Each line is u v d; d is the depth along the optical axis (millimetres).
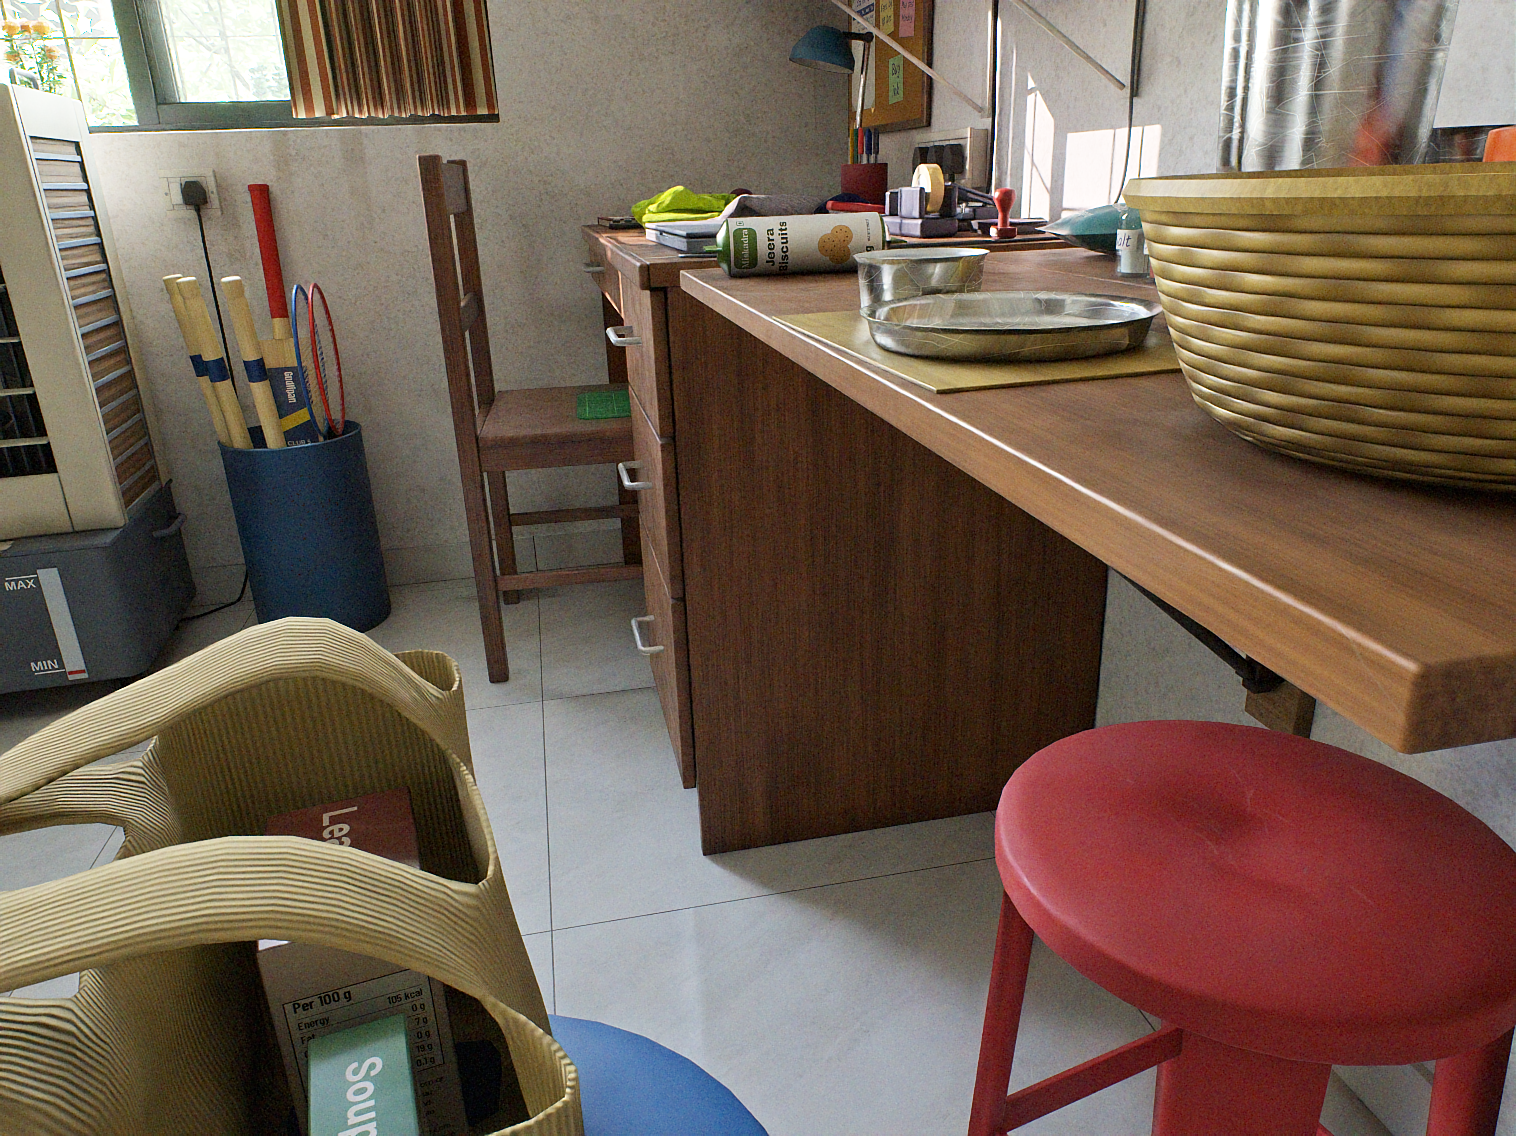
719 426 1171
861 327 572
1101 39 1233
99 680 1777
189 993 342
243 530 1989
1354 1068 976
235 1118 352
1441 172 377
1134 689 1313
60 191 1709
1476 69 759
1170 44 1105
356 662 354
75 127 1789
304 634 359
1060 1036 1059
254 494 1937
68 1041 246
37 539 1732
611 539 2398
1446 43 599
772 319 636
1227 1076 531
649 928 1234
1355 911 560
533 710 1756
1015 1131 957
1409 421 251
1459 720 182
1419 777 879
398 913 258
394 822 403
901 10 1802
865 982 1139
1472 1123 617
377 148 2042
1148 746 724
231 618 2188
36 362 1661
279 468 1917
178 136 1967
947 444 375
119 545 1749
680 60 2100
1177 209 275
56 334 1655
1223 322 281
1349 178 230
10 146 1559
